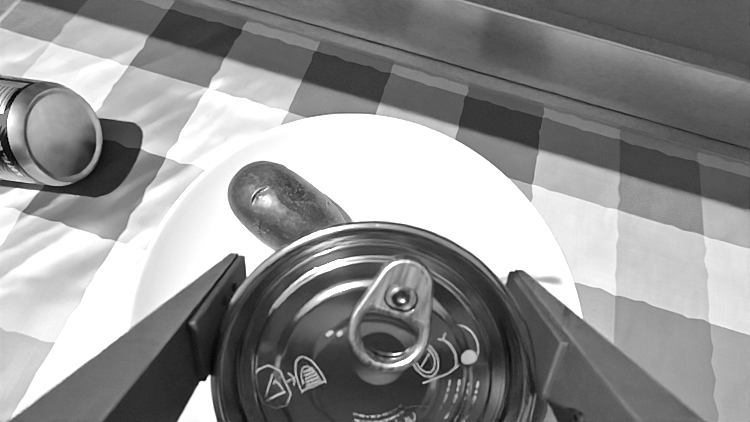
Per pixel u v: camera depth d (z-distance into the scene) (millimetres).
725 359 241
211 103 284
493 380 88
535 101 310
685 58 259
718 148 308
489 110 303
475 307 86
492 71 313
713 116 291
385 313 84
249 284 81
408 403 87
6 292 222
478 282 83
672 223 276
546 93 316
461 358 86
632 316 247
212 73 295
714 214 282
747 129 292
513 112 304
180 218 207
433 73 313
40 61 286
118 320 221
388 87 303
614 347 74
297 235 198
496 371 88
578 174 286
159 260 199
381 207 252
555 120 304
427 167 249
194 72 294
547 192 278
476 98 306
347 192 252
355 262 85
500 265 234
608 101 306
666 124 311
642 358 237
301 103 291
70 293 225
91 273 230
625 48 261
